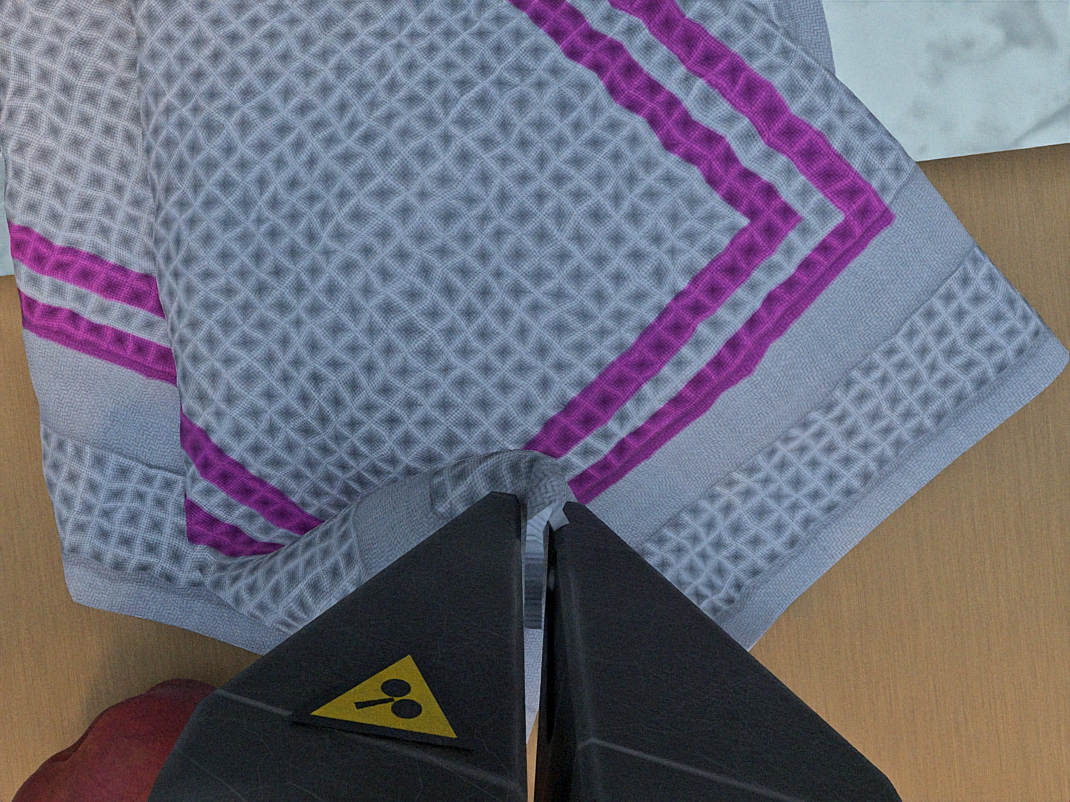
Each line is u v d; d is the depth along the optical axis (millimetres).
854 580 204
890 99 200
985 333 188
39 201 197
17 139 197
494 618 85
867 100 201
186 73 184
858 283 181
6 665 213
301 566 160
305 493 192
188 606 206
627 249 176
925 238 181
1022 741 204
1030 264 200
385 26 181
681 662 83
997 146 200
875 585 204
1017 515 202
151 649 211
